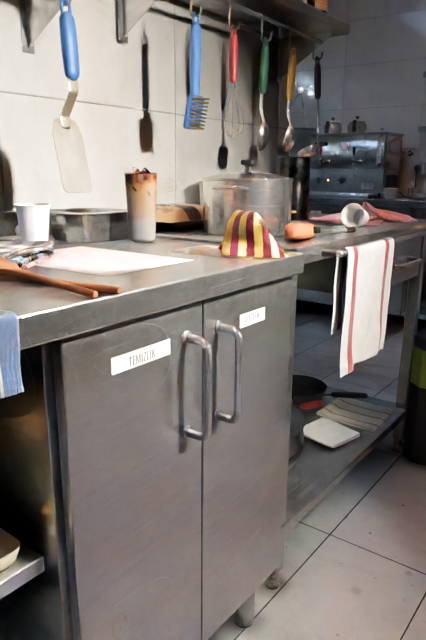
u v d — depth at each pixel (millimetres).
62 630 789
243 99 1935
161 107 1626
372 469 2009
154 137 1623
